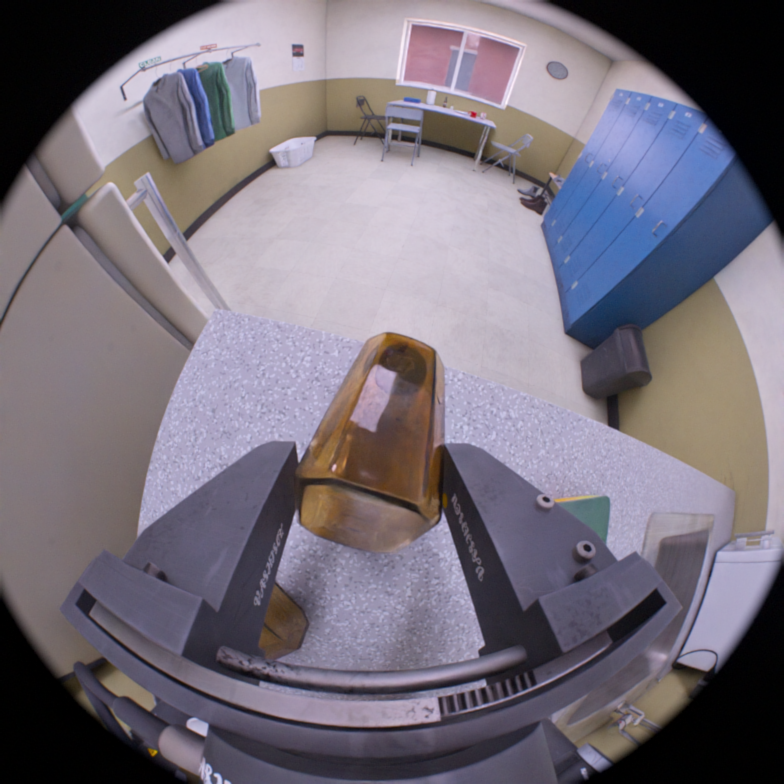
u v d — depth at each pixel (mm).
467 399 195
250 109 774
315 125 1971
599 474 185
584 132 1057
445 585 151
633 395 1024
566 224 1323
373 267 1382
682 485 187
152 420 239
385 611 142
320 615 137
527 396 201
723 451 317
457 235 1565
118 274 133
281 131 1573
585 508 143
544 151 1749
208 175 1202
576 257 1219
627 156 445
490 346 1280
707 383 462
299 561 149
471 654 129
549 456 187
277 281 1307
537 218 1882
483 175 2110
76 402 112
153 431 243
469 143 2115
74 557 79
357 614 140
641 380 856
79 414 117
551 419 197
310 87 1288
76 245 62
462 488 75
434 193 1768
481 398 197
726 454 296
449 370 202
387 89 1493
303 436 177
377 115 1850
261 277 1312
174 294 222
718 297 329
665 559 261
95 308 114
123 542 172
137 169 549
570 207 1233
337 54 888
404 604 145
